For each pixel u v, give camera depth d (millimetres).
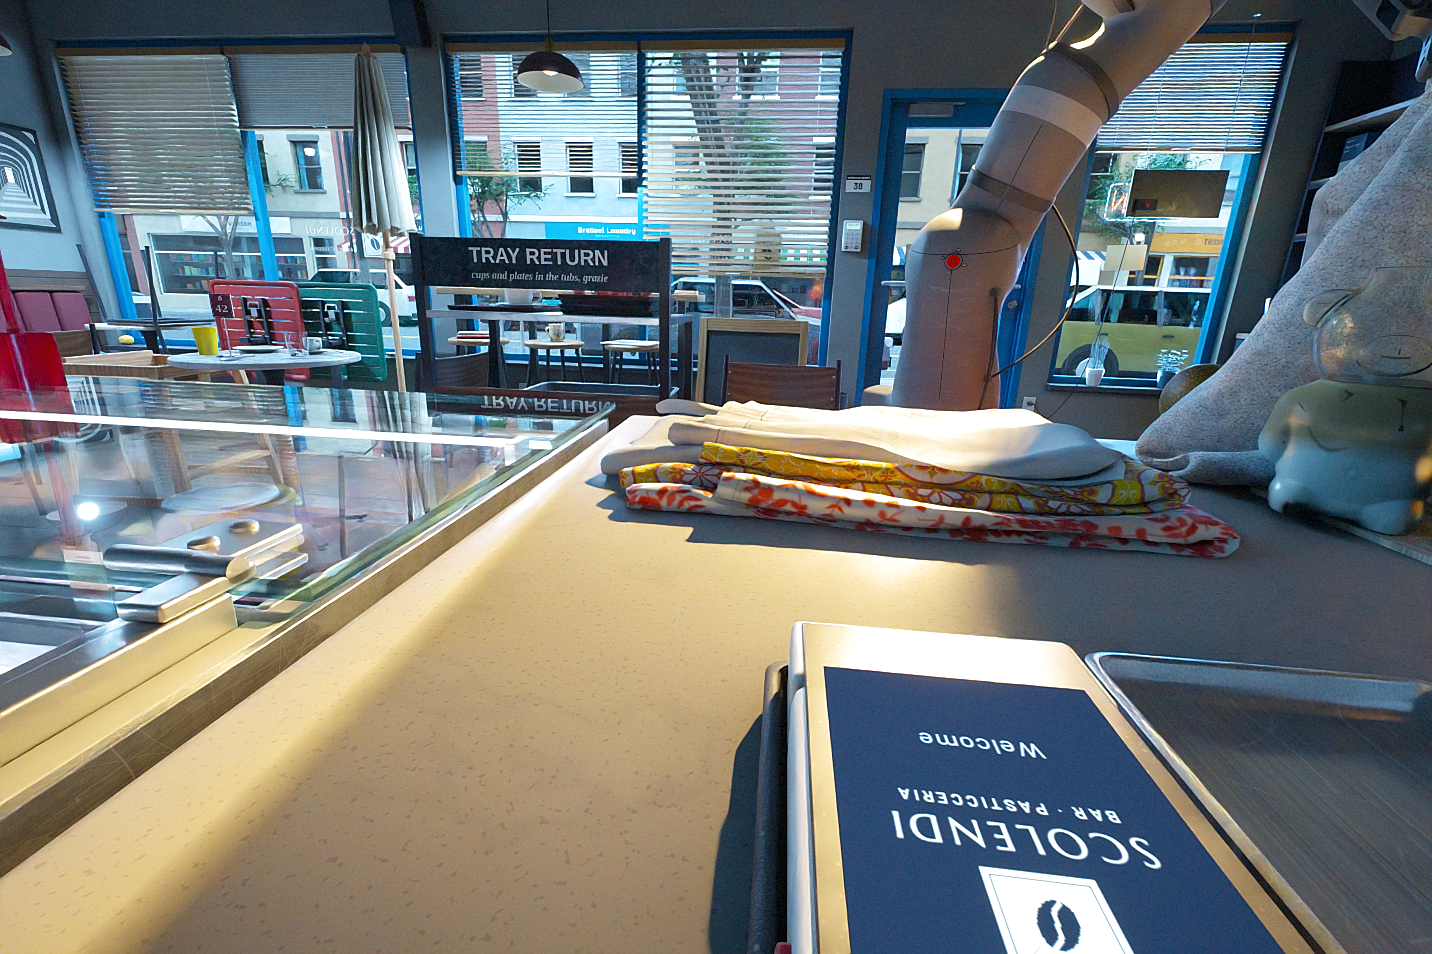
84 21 3736
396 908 127
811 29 3342
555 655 218
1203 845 107
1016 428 447
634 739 178
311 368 3862
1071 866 102
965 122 3389
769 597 265
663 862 139
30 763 162
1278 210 3297
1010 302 3609
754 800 157
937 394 949
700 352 3375
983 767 123
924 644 167
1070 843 106
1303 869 138
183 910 125
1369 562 323
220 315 2075
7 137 3690
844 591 273
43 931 120
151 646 198
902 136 3443
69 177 4020
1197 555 321
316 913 125
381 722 181
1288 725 186
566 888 132
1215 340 3554
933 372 941
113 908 125
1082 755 127
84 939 119
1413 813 154
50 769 160
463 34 3546
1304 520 387
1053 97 810
